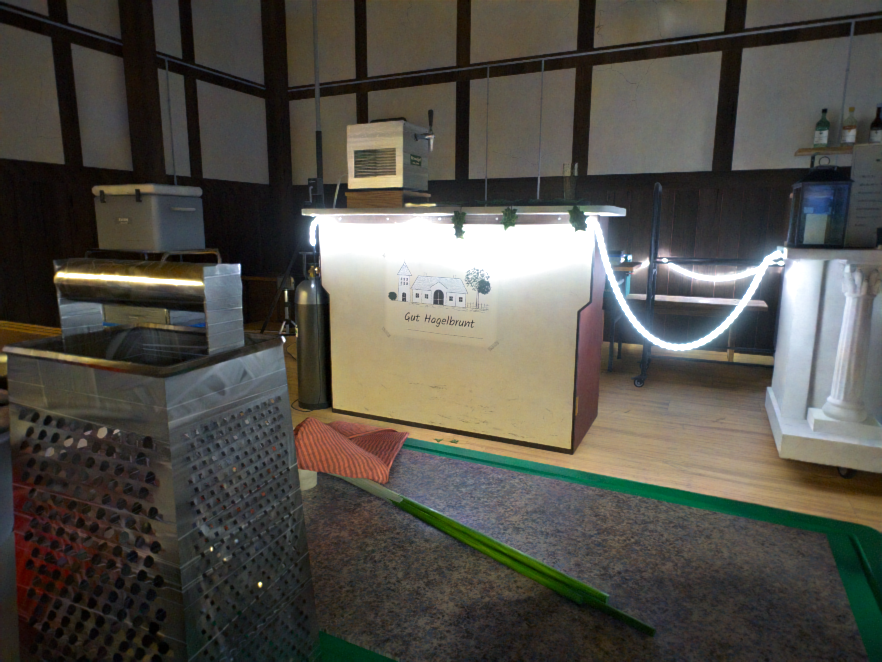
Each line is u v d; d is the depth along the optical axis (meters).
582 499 0.486
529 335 2.489
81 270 0.230
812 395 2.350
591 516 0.457
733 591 0.364
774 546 0.415
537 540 0.422
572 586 0.355
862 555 0.411
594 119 4.736
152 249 3.272
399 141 2.765
